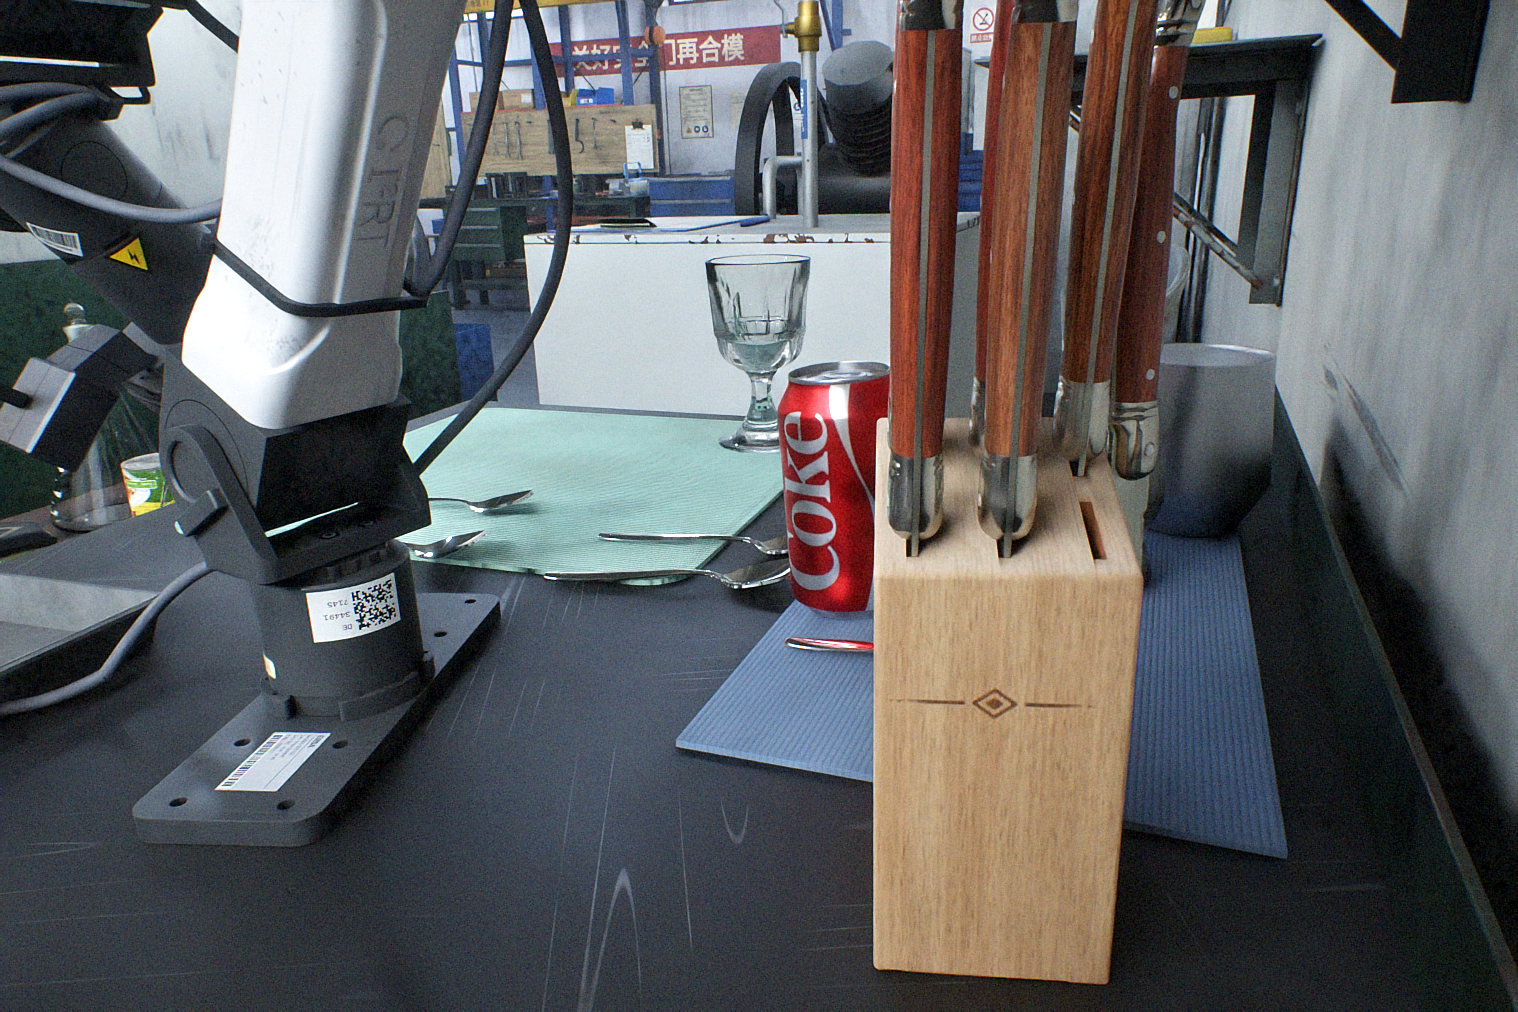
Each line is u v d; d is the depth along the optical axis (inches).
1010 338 9.49
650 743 16.66
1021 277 9.22
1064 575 10.12
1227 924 12.43
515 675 19.06
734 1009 11.39
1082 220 10.32
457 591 22.97
